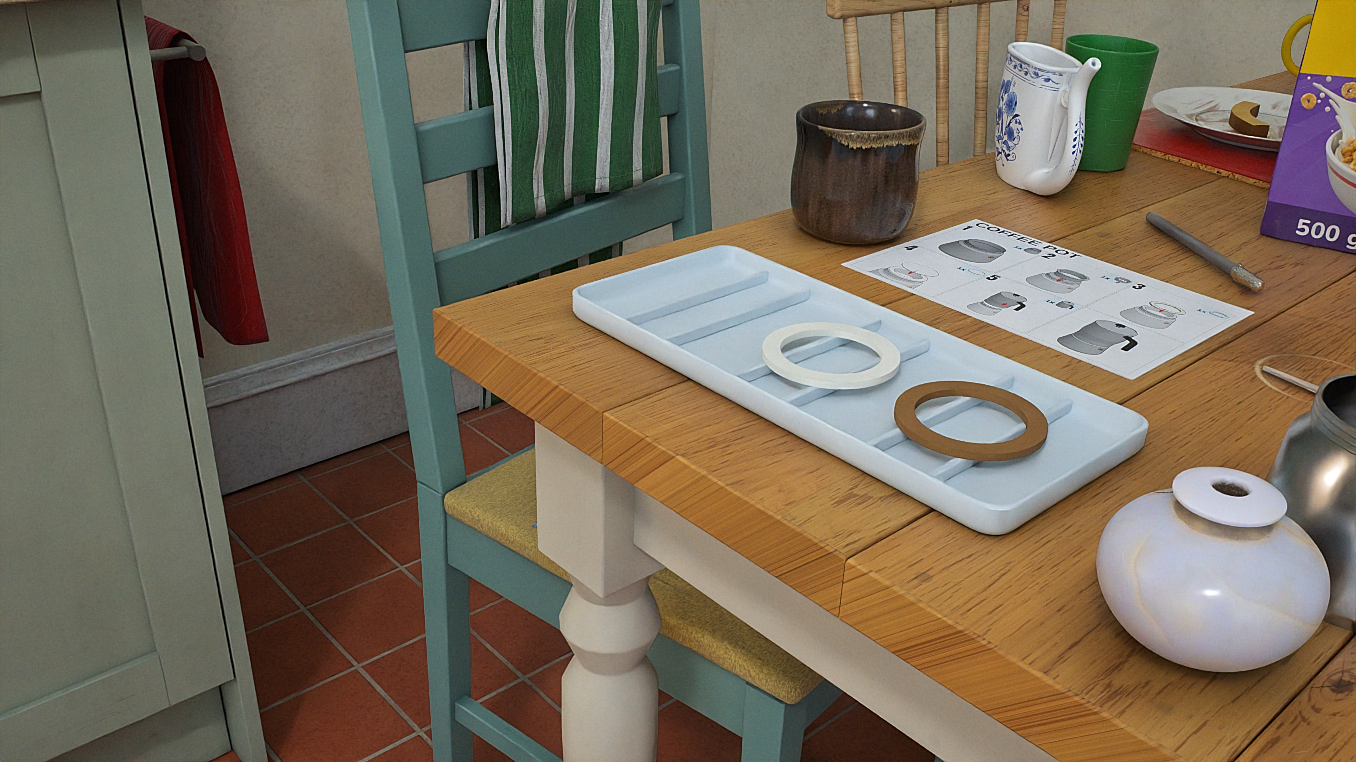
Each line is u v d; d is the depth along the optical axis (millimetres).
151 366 1091
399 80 948
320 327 1896
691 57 1217
